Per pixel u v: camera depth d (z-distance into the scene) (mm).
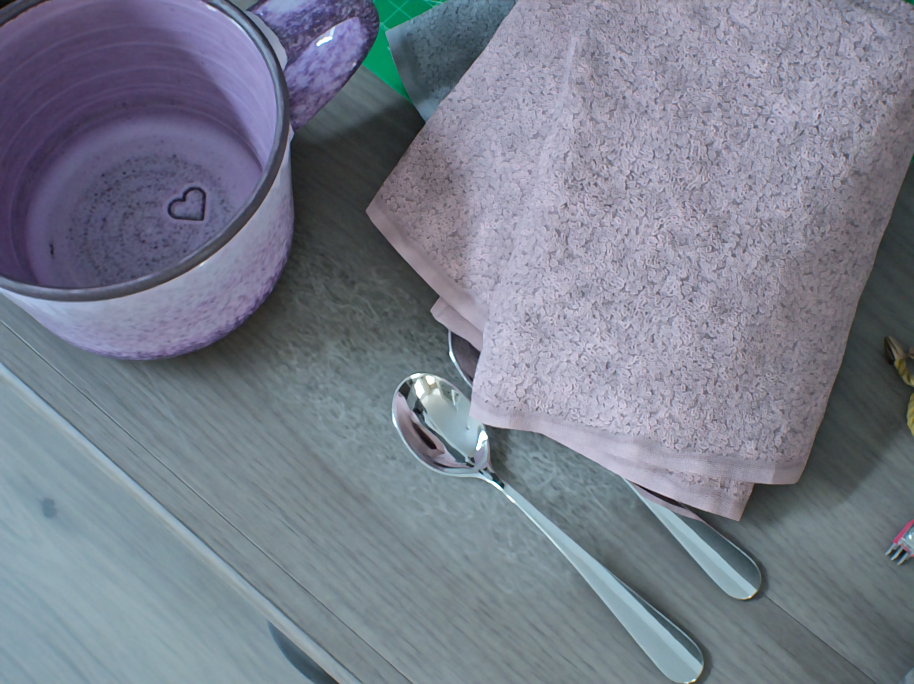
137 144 463
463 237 418
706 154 399
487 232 413
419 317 450
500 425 414
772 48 407
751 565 417
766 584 418
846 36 404
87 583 973
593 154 397
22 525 989
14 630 960
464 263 416
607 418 403
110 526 989
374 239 461
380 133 477
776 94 405
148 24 418
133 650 955
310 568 418
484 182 418
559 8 426
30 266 439
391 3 493
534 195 398
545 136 411
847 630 413
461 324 424
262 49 391
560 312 397
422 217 431
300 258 458
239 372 442
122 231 450
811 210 402
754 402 405
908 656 410
